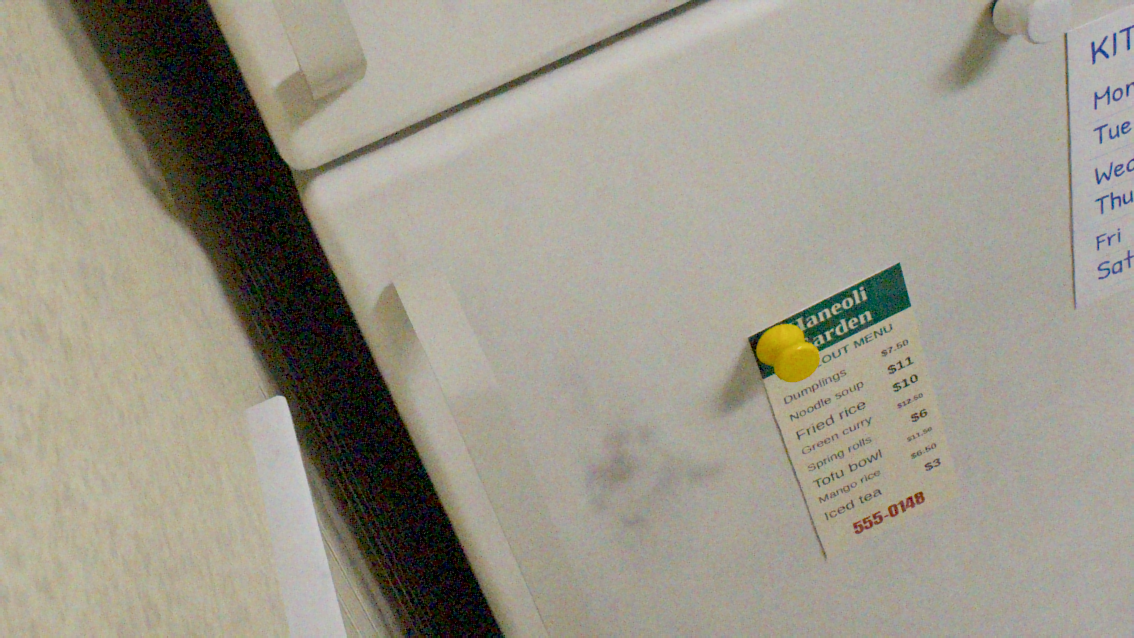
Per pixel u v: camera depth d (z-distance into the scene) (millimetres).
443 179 490
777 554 628
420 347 527
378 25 455
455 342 480
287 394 634
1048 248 563
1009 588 673
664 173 507
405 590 813
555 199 504
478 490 571
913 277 557
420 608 868
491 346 534
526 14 463
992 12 497
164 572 259
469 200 497
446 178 490
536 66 477
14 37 349
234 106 1313
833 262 545
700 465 589
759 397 575
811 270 545
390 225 496
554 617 539
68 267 293
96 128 417
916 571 653
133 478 267
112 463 256
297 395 680
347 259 501
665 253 526
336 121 470
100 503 236
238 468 399
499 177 494
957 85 512
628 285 531
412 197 492
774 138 509
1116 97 528
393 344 524
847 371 575
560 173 498
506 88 497
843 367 574
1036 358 594
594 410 561
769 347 546
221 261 605
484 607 1459
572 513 589
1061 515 652
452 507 577
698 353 556
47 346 247
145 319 356
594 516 592
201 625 269
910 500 625
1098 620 701
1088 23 508
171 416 333
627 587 620
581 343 541
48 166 319
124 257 366
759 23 482
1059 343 592
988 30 502
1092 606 694
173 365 368
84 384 262
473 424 480
